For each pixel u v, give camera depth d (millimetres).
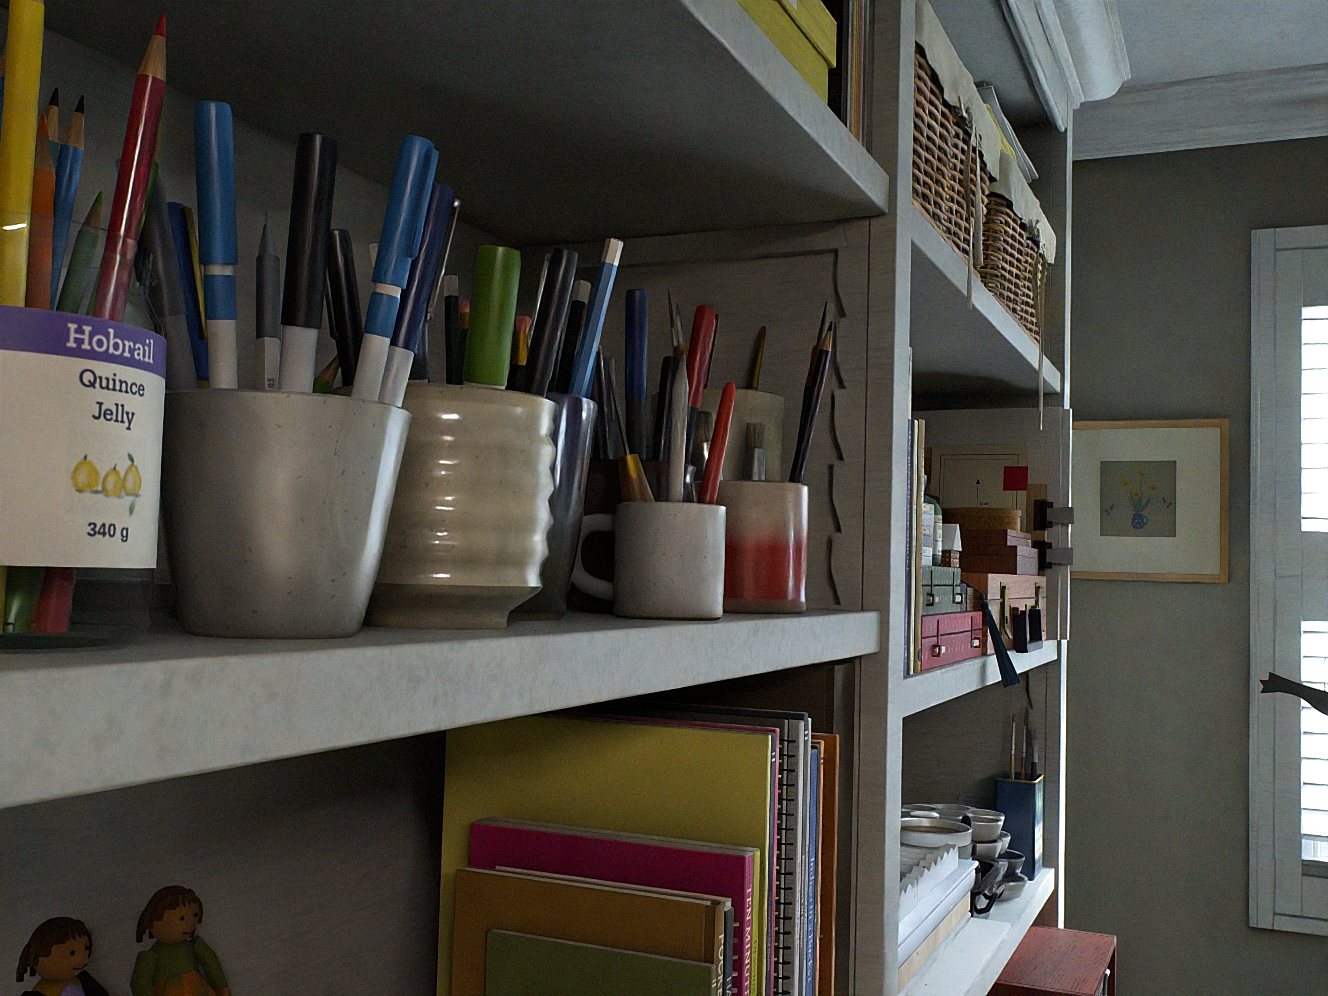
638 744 750
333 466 389
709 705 809
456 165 822
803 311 942
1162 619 2815
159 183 387
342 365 481
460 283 958
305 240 378
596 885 690
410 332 418
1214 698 2763
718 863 692
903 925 1040
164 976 638
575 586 704
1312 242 2697
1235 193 2807
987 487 1701
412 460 464
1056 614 1669
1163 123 2555
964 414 1737
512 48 634
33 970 594
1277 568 2689
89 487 314
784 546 767
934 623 1082
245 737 325
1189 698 2783
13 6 307
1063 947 1599
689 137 757
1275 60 2382
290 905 789
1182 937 2760
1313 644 2712
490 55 643
